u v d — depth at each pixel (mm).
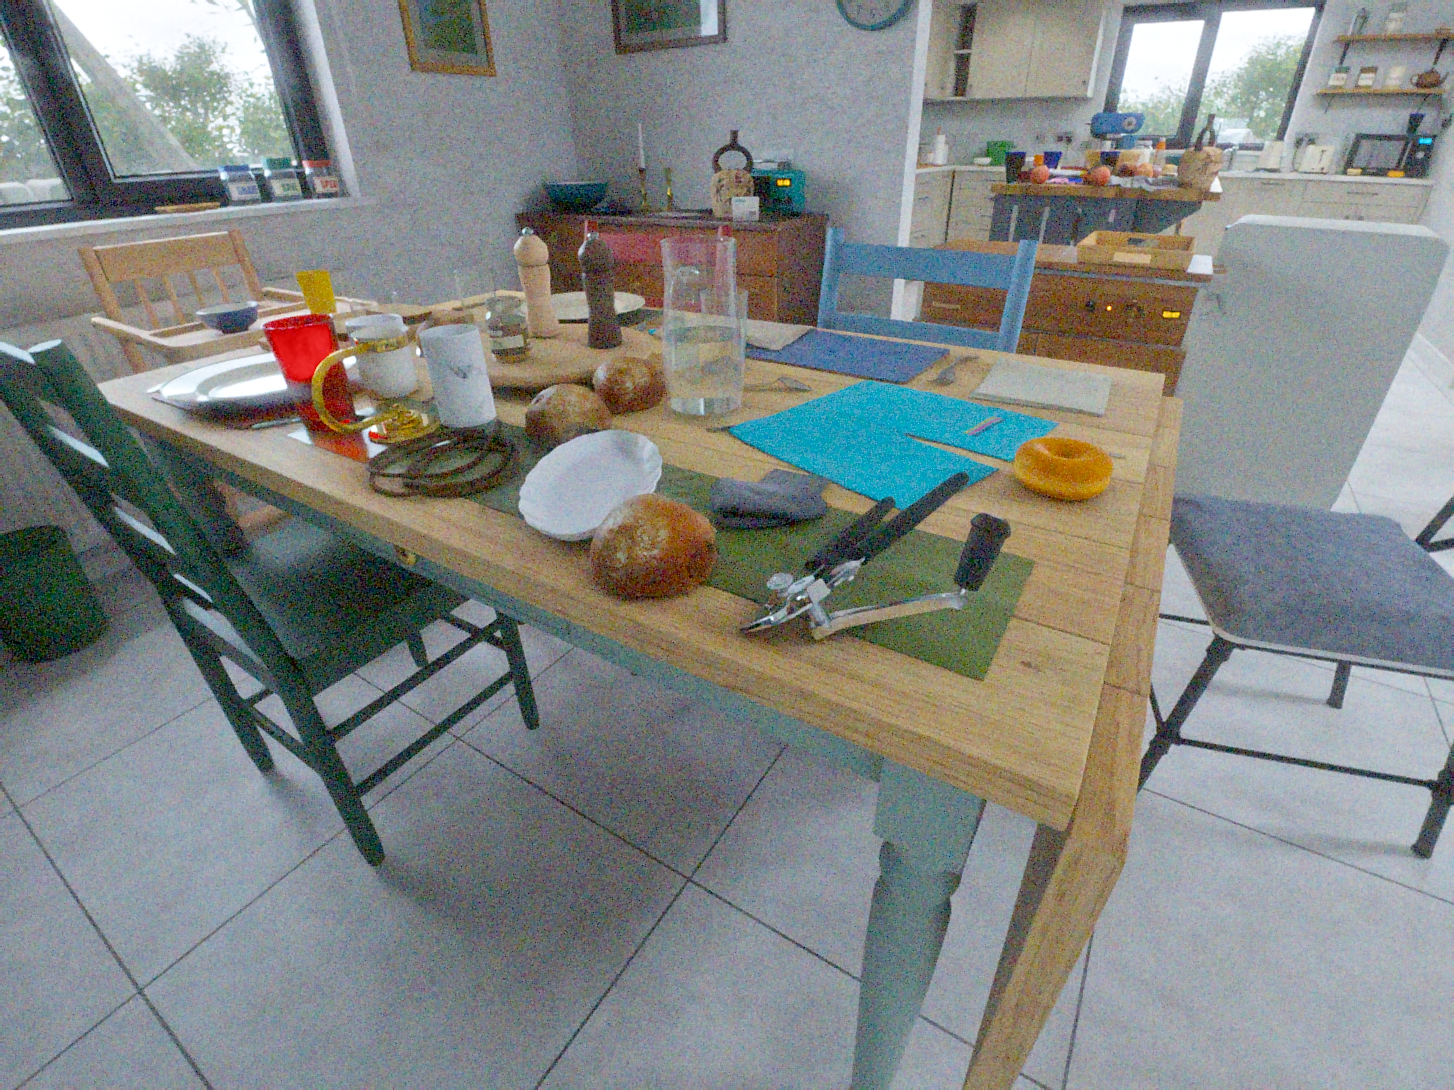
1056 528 608
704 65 2558
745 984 972
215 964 995
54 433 873
